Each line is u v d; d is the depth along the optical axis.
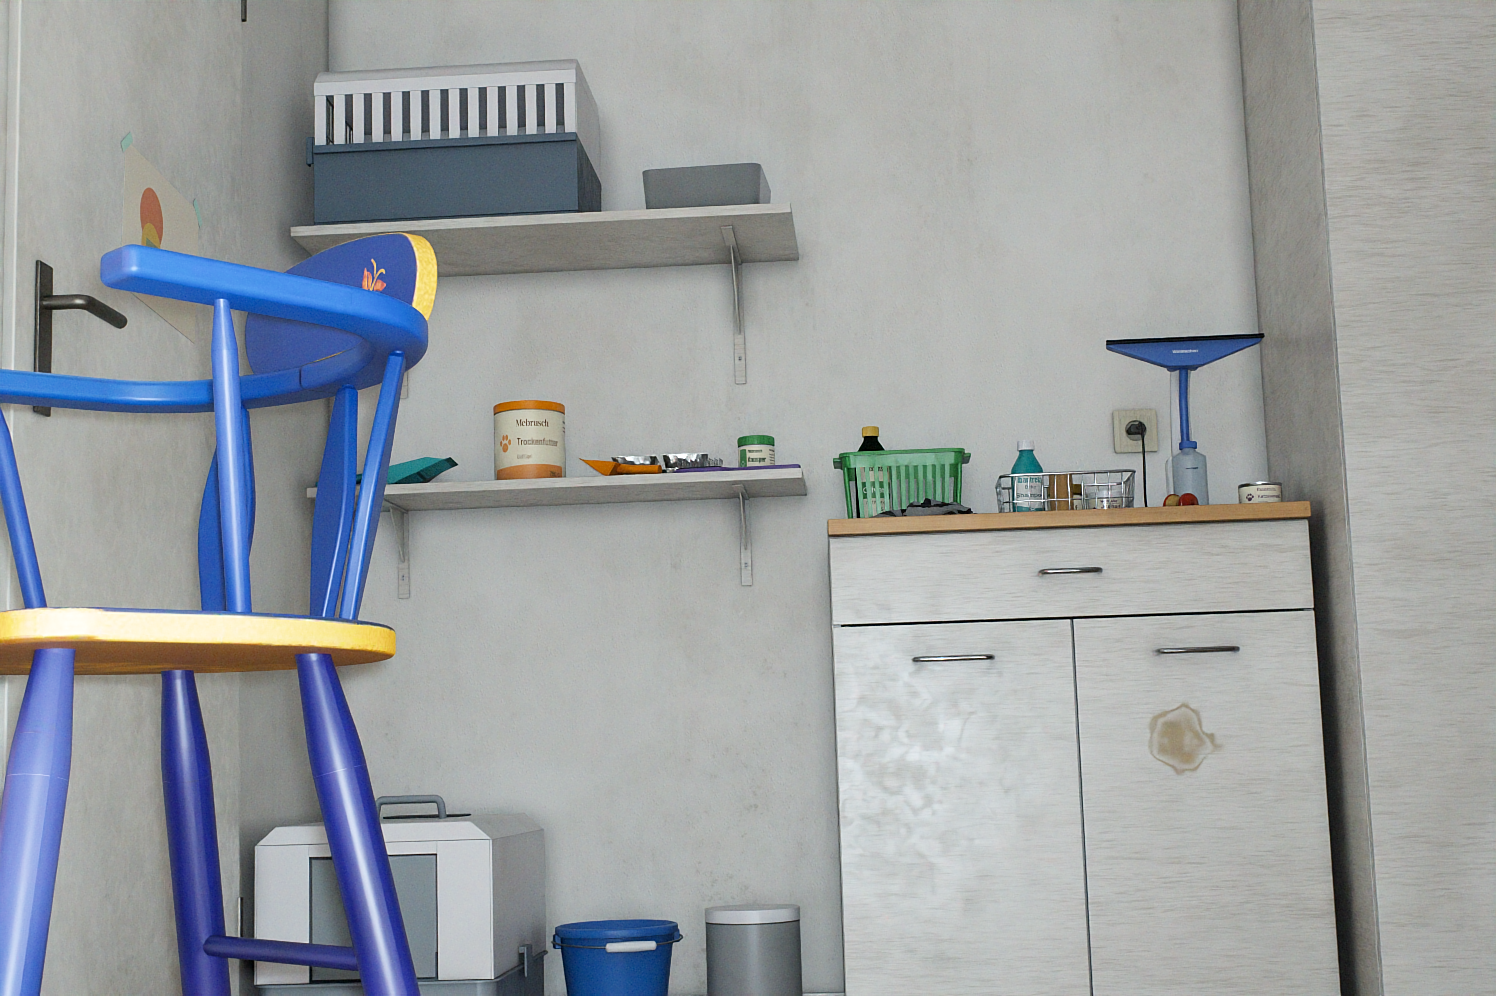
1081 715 3.237
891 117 3.836
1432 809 3.020
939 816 3.231
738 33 3.880
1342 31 3.190
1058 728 3.237
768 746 3.692
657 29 3.892
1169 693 3.232
